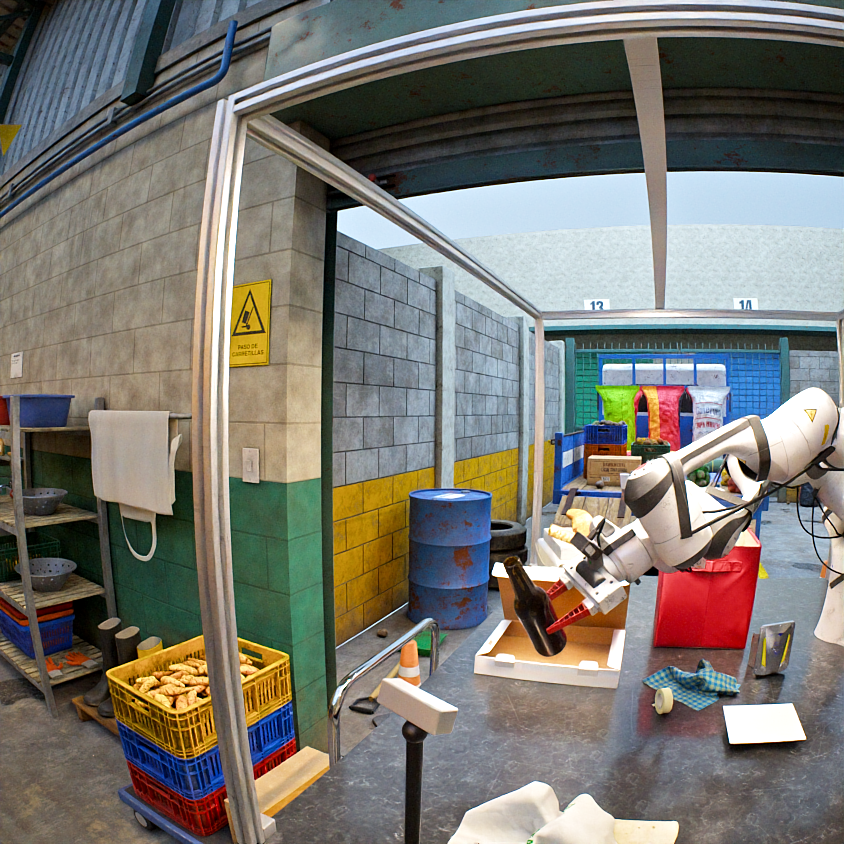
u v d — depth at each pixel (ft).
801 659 3.322
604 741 2.815
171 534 7.074
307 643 6.403
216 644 1.875
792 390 24.344
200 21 7.608
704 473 13.101
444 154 6.020
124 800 4.446
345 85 1.697
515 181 5.592
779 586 5.147
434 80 5.174
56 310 8.676
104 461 6.980
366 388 11.505
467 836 2.039
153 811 4.286
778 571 13.503
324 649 6.782
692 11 1.106
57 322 8.640
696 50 3.905
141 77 7.283
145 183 7.455
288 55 5.517
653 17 1.160
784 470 2.393
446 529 11.564
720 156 4.558
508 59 4.668
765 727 2.458
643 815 2.033
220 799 4.327
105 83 8.989
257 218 6.326
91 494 8.055
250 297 6.328
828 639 3.483
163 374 7.098
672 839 1.738
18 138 11.374
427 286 14.145
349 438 10.949
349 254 10.806
